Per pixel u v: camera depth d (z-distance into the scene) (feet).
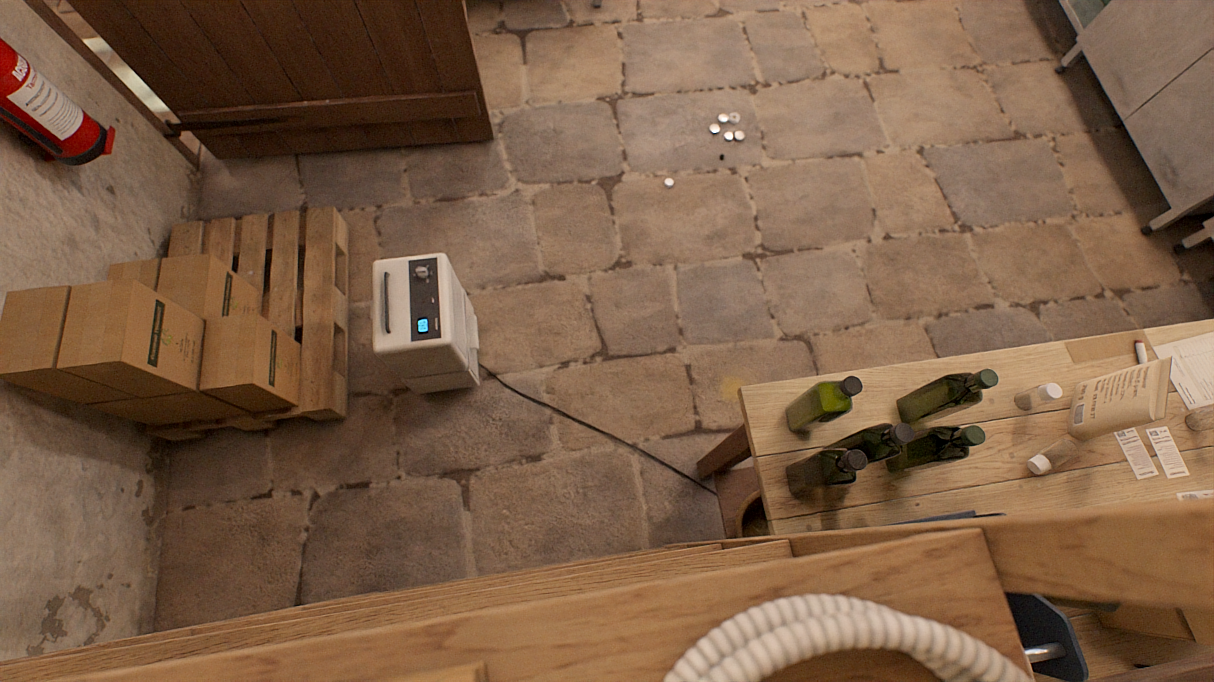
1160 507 0.786
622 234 7.581
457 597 2.125
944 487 3.792
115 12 5.603
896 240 7.693
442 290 5.485
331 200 7.601
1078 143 8.390
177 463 6.359
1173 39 7.046
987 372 3.194
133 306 4.602
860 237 7.692
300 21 5.945
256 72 6.467
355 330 6.978
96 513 5.379
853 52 8.847
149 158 6.759
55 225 5.333
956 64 8.842
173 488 6.265
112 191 6.107
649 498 6.414
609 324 7.120
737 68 8.644
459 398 6.729
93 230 5.781
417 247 7.404
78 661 2.007
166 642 2.039
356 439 6.522
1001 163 8.209
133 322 4.580
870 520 3.702
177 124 6.924
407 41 6.329
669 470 6.527
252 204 7.540
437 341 5.307
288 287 6.629
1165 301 7.518
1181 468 3.891
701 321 7.183
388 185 7.710
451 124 7.603
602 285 7.305
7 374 4.356
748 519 5.629
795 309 7.284
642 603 1.064
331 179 7.714
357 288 7.173
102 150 5.316
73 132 5.036
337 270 7.162
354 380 6.759
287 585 5.974
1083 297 7.506
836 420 3.928
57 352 4.423
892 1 9.283
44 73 5.416
